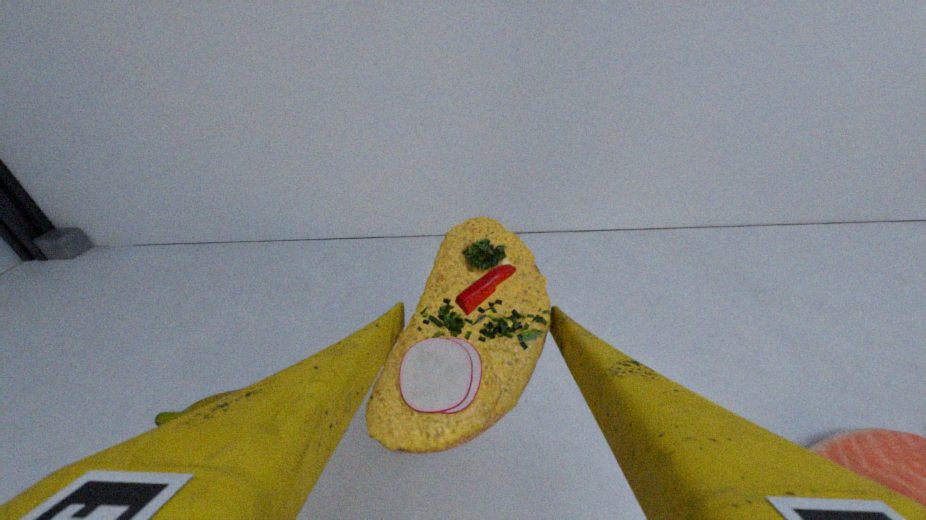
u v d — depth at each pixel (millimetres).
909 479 227
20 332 419
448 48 405
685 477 66
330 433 92
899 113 426
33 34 413
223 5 391
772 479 62
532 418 295
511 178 489
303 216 534
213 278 486
